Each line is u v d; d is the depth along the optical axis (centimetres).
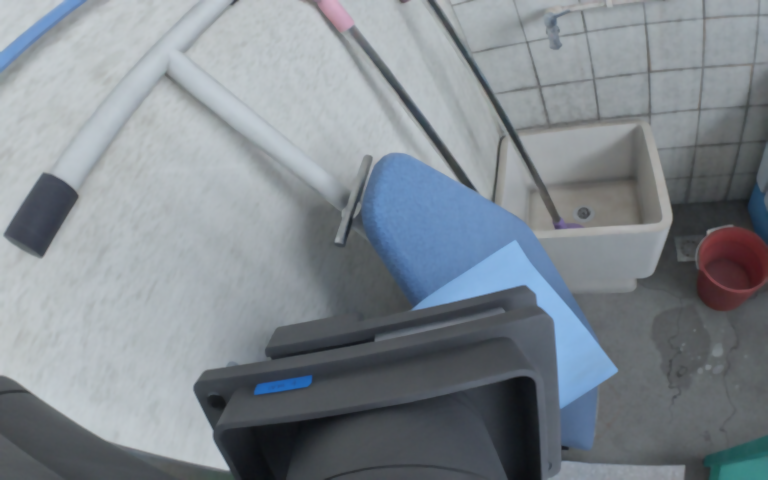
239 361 32.9
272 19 38.7
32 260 19.1
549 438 11.5
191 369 28.6
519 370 8.9
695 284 108.4
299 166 34.3
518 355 9.6
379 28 59.6
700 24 73.8
